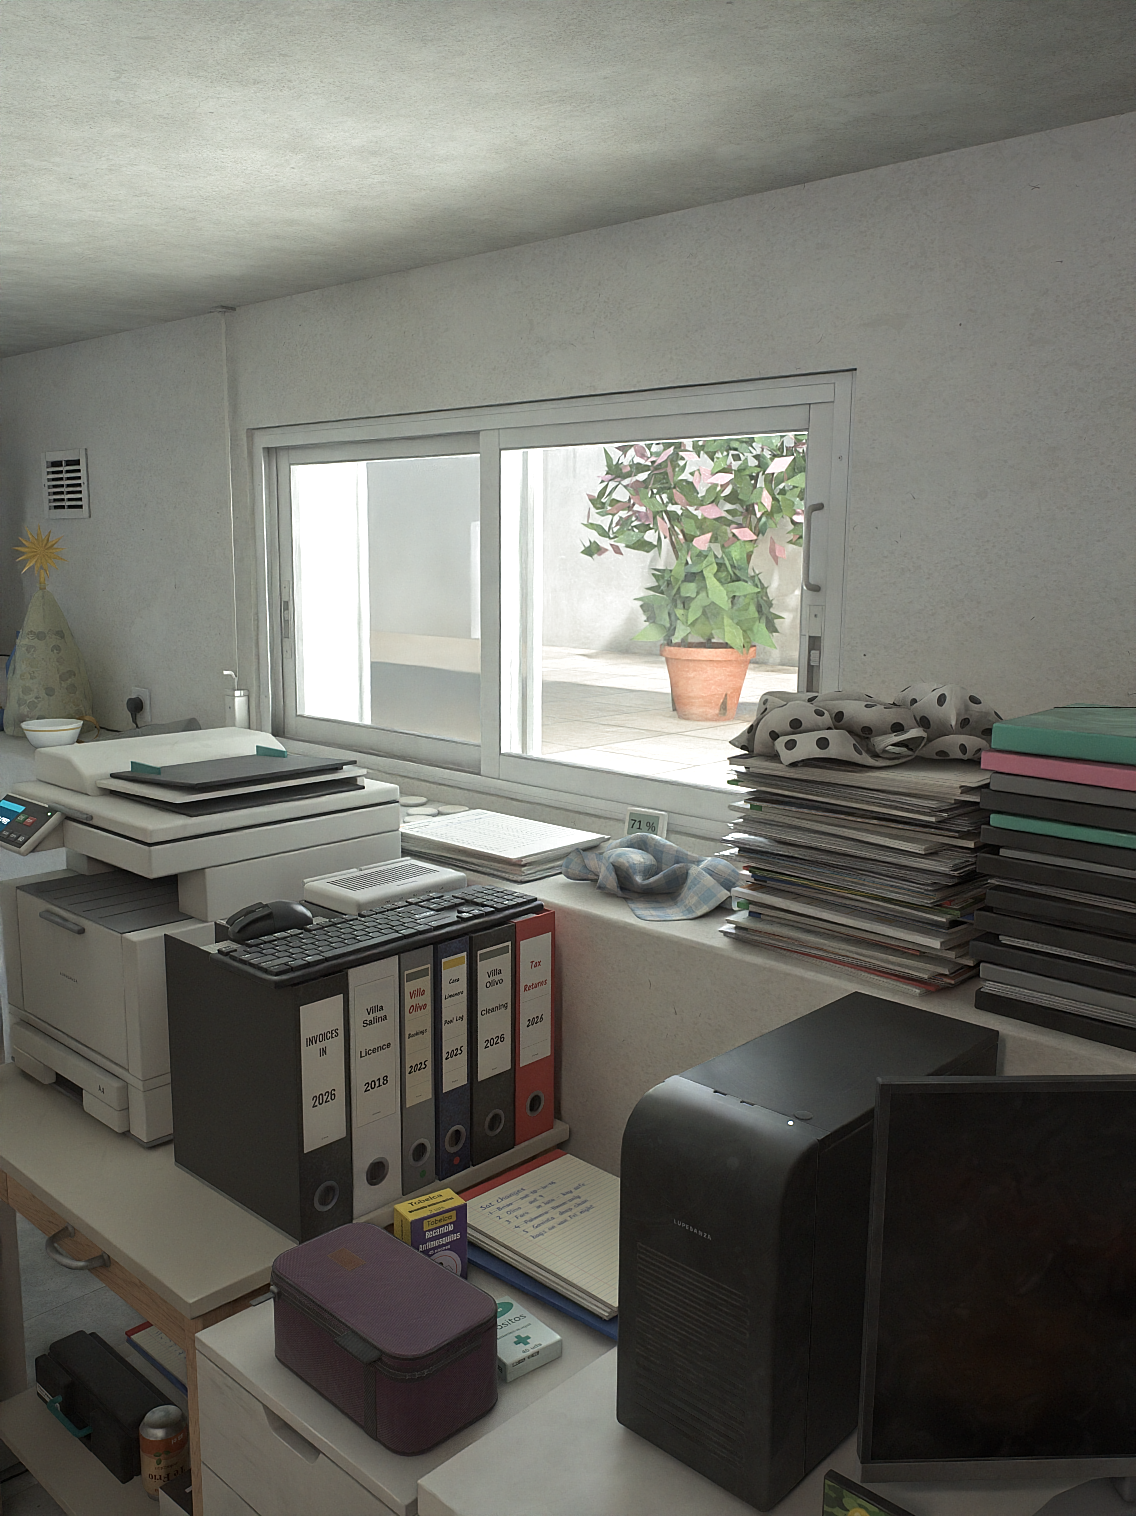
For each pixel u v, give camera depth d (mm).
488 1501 1092
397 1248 1346
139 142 1639
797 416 1870
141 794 1760
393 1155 1578
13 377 3576
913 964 1463
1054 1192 955
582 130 1577
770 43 1299
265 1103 1500
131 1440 1851
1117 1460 996
